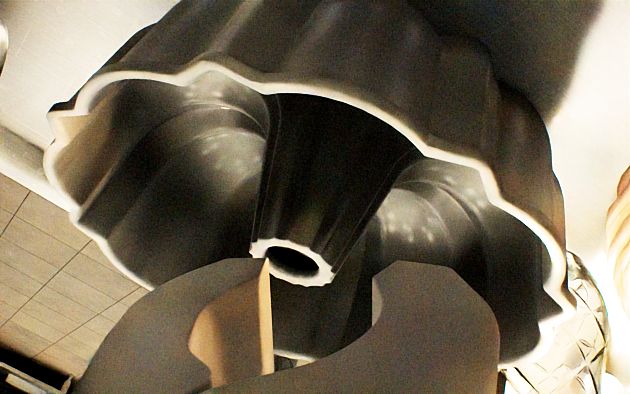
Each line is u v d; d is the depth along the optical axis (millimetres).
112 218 407
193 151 446
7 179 2628
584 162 369
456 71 280
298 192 342
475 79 276
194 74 254
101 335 3813
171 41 281
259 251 350
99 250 2895
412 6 294
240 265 190
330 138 350
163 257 443
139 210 427
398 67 260
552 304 317
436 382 121
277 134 365
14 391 4703
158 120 417
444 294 160
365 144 356
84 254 2978
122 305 3333
